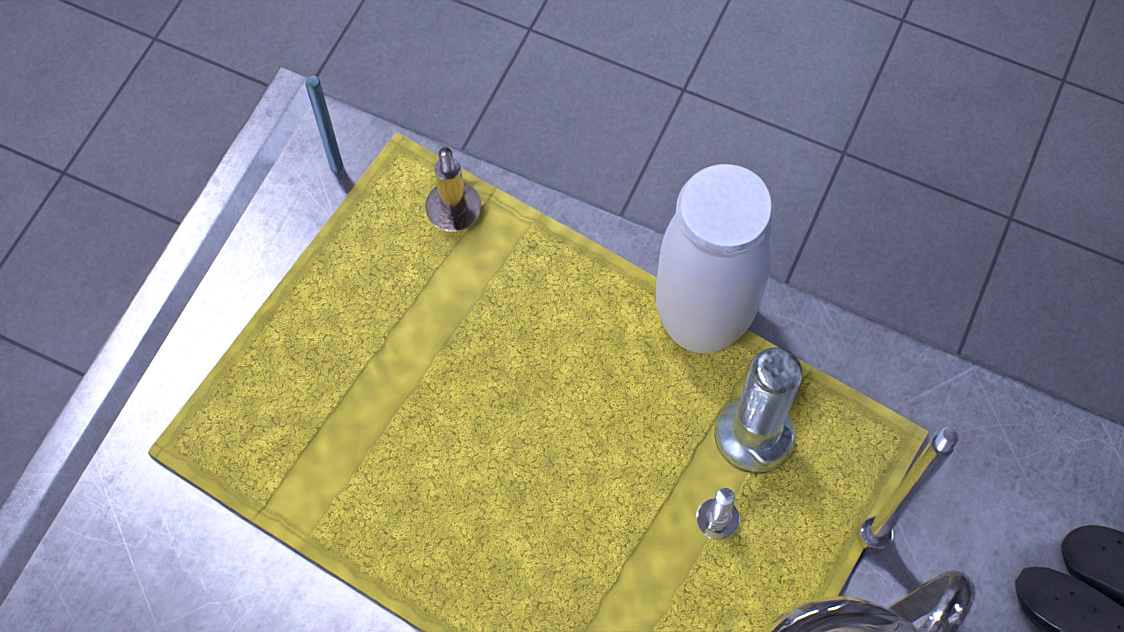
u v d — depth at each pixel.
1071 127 1.726
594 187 1.695
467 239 0.658
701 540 0.603
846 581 0.601
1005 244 1.666
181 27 1.782
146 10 1.792
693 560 0.600
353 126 0.686
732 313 0.586
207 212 0.662
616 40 1.775
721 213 0.546
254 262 0.658
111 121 1.730
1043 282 1.647
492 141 1.719
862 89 1.747
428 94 1.744
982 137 1.721
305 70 1.758
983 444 0.624
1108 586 0.584
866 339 0.643
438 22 1.785
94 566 0.603
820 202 1.687
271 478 0.613
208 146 1.716
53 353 1.613
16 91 1.746
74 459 0.617
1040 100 1.741
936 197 1.689
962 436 0.626
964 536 0.608
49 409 1.587
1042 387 1.597
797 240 1.668
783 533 0.604
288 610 0.596
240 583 0.601
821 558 0.600
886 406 0.631
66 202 1.687
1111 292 1.642
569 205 0.670
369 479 0.613
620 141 1.719
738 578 0.597
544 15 1.789
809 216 1.680
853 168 1.705
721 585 0.595
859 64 1.761
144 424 0.628
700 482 0.613
